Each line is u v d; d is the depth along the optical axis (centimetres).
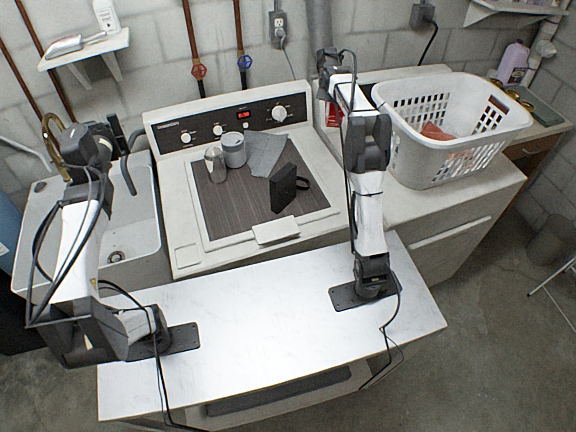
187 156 126.3
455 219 121.5
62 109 112.6
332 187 115.0
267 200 108.8
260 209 106.4
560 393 141.7
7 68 92.3
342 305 81.7
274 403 136.6
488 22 148.1
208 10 106.6
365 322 79.7
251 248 98.9
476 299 182.0
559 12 128.8
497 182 117.2
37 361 156.7
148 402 67.1
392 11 129.5
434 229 120.8
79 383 151.3
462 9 137.8
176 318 80.5
